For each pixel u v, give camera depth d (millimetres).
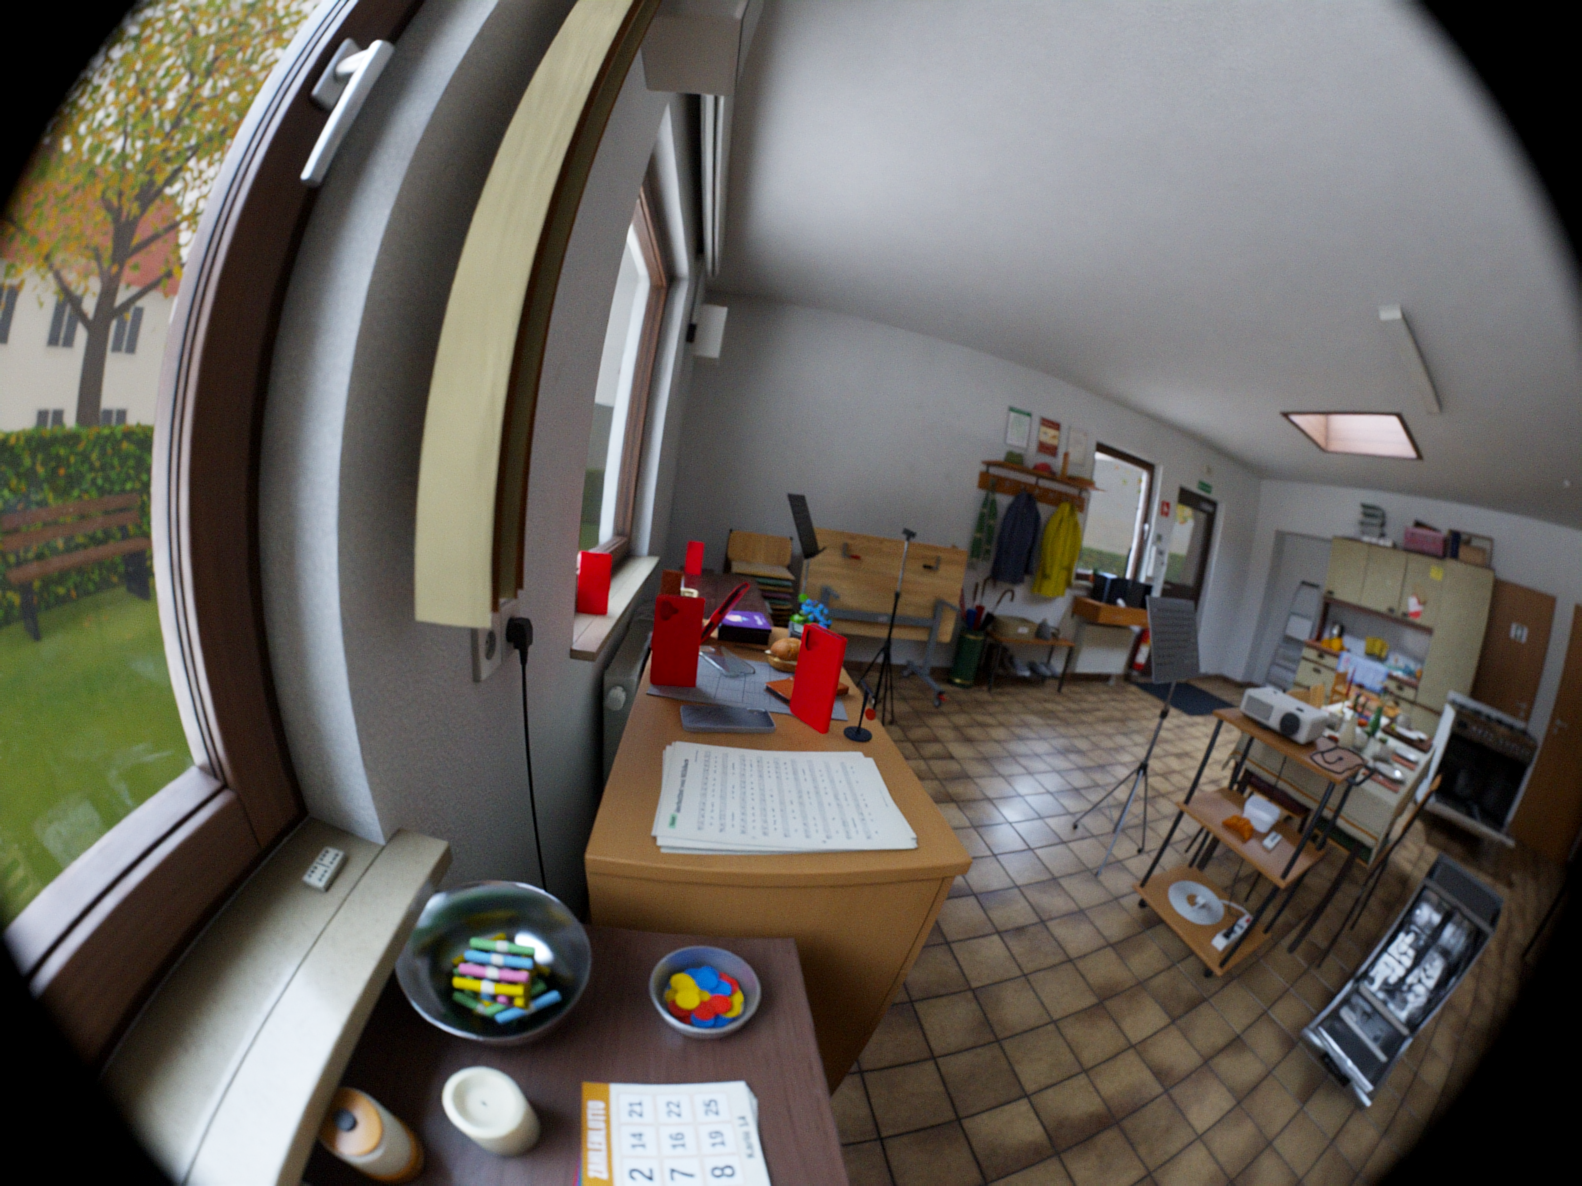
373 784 306
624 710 1304
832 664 757
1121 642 3989
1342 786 832
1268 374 1880
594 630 1149
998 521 3699
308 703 277
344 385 242
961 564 3397
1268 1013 583
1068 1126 515
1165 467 3855
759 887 459
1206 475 3955
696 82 509
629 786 556
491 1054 219
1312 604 3529
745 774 621
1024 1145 496
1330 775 687
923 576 3374
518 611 652
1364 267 653
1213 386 2446
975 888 1500
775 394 3298
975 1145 528
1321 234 699
